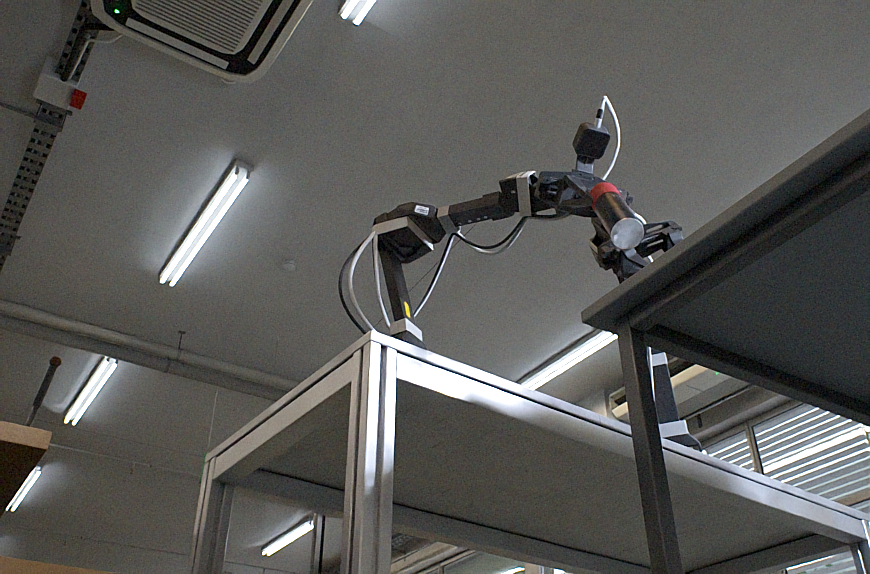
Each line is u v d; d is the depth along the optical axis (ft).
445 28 15.505
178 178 18.792
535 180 4.778
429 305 23.086
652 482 3.140
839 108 17.214
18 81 16.461
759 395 25.094
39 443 4.183
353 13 14.988
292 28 14.378
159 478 33.030
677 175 18.838
